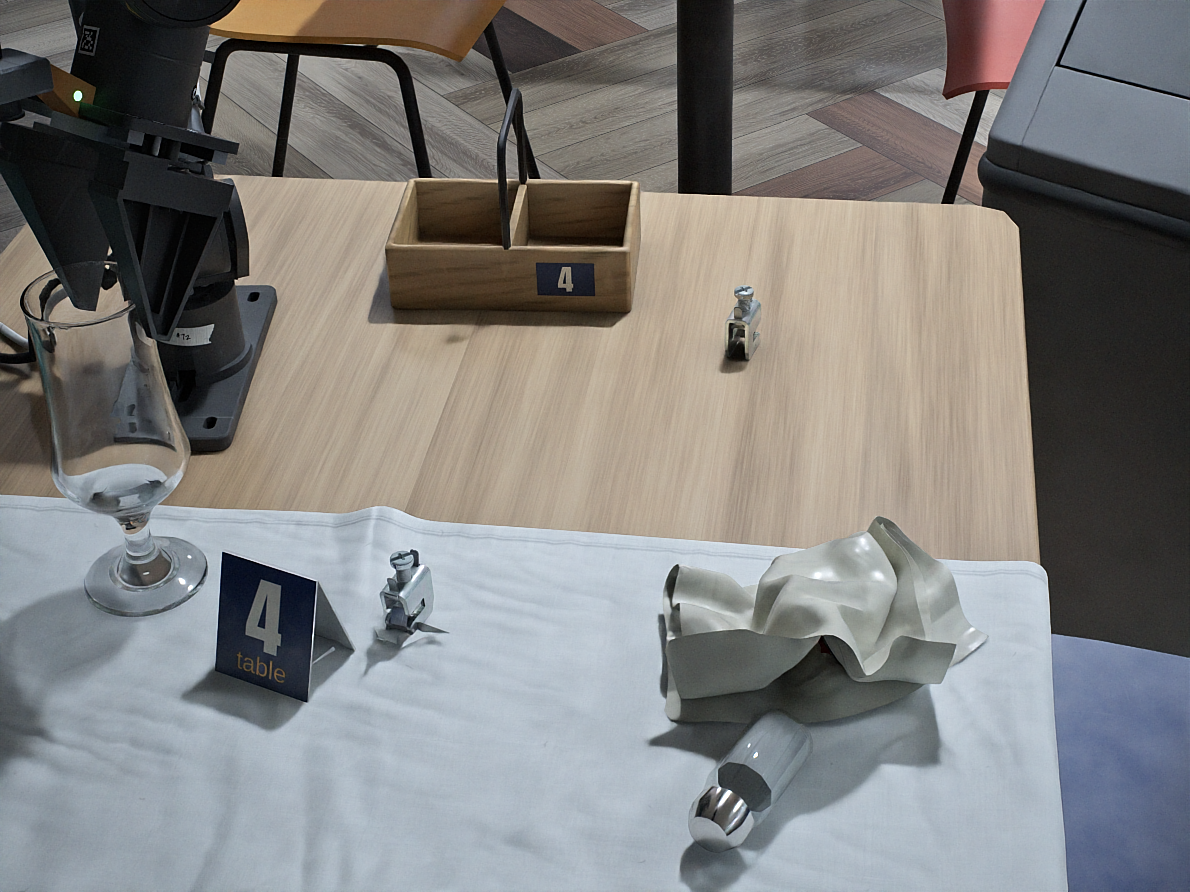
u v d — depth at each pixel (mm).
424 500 1157
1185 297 1696
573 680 1020
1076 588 1938
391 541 1116
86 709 1014
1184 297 1696
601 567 1098
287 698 1016
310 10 2551
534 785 958
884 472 1165
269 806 952
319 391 1259
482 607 1072
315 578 991
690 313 1324
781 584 1003
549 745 980
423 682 1023
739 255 1388
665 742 979
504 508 1148
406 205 1364
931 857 910
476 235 1412
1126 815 1322
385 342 1306
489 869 913
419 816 943
